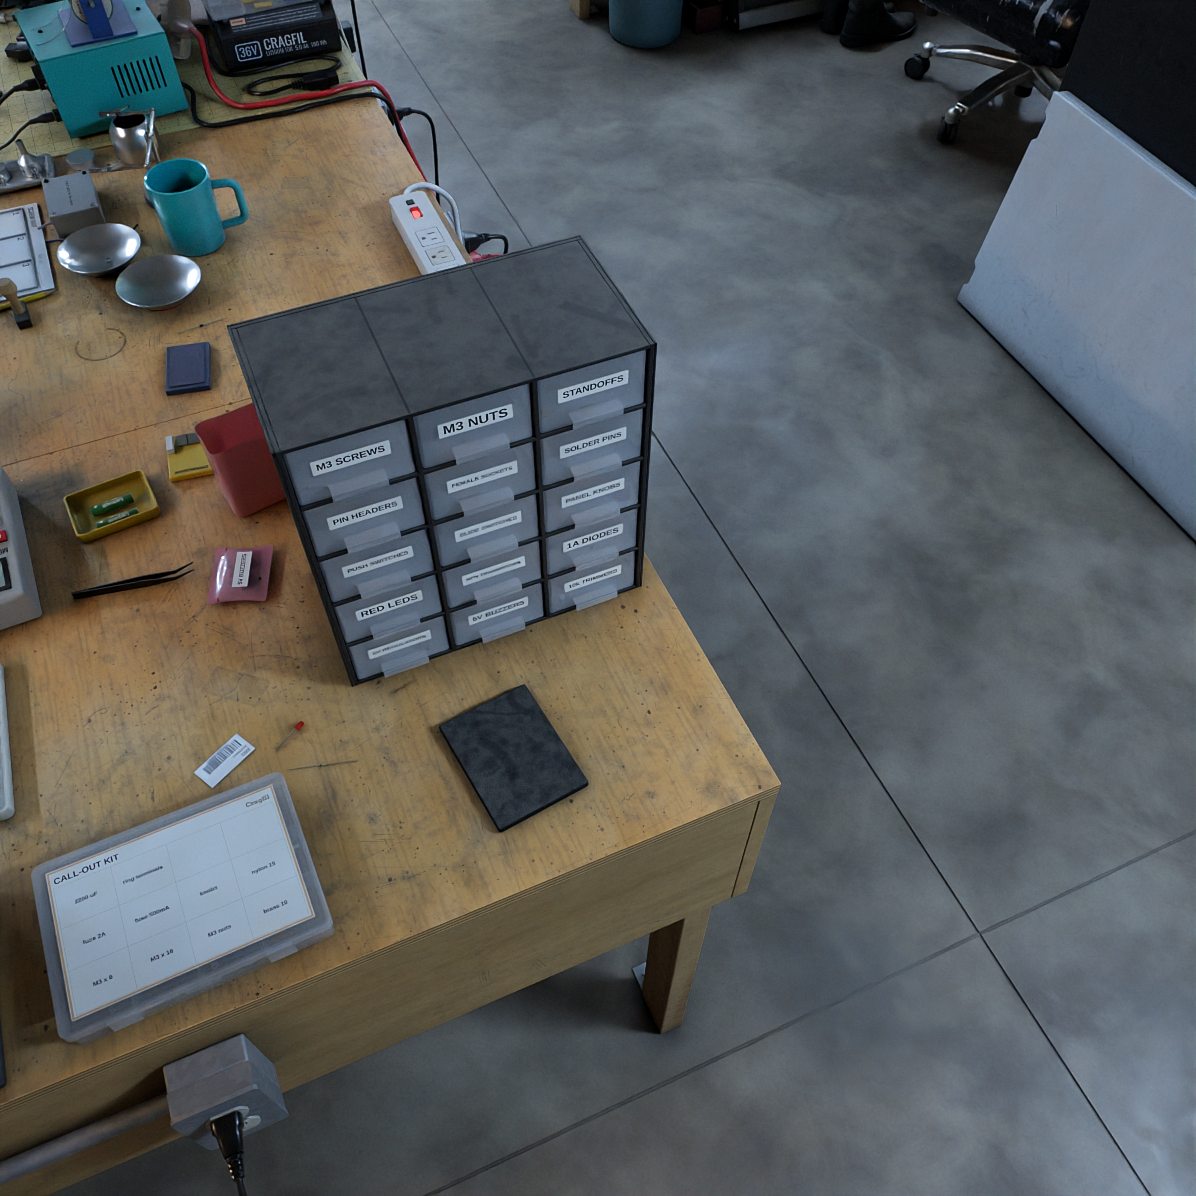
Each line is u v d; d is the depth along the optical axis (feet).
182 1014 2.721
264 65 5.483
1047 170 7.708
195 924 2.759
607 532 3.243
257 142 5.098
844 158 10.089
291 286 4.457
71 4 4.735
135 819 3.037
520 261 2.901
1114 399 7.637
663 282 8.971
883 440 7.889
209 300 4.400
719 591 7.055
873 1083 5.266
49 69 4.796
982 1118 5.175
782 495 7.561
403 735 3.202
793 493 7.573
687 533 7.348
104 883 2.822
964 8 9.250
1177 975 5.586
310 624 3.441
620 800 3.081
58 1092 2.681
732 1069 5.300
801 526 7.392
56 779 3.110
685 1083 5.261
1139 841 6.028
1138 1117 5.182
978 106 10.044
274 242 4.635
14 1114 2.673
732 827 3.233
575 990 5.523
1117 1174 5.035
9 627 3.427
